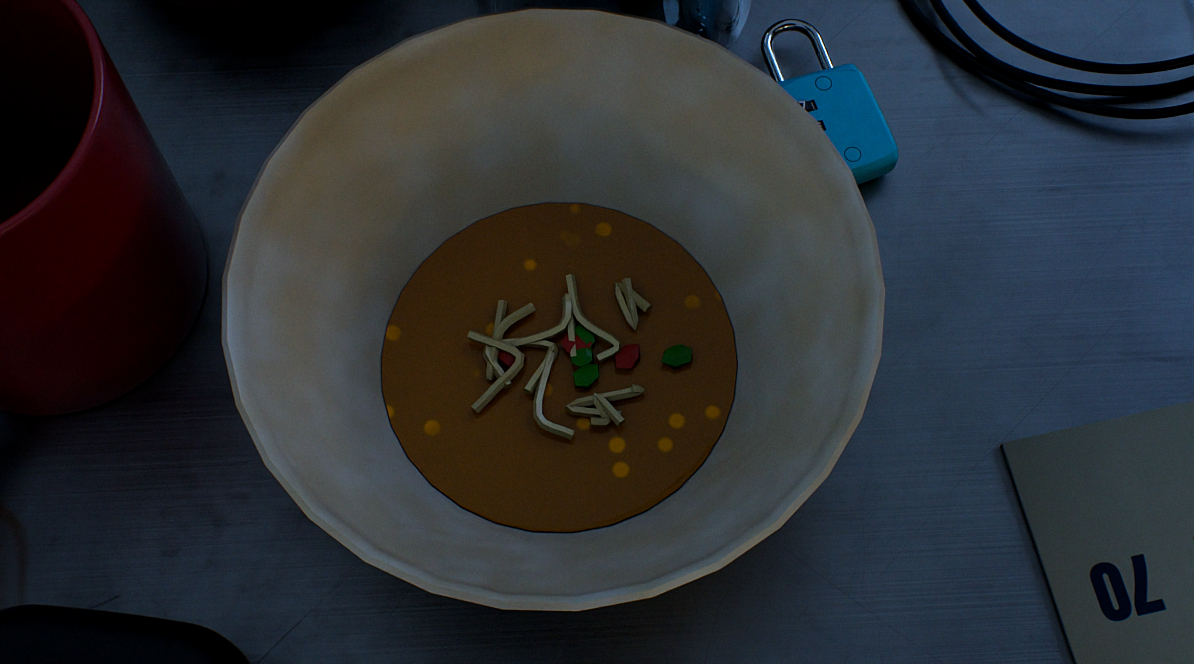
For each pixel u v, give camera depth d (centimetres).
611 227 42.5
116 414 42.4
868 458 41.9
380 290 41.1
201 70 46.4
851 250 37.5
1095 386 42.6
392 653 39.9
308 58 46.6
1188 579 40.4
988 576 40.7
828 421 36.1
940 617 40.3
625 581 34.7
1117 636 39.8
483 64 40.0
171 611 40.4
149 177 38.3
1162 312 43.5
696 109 40.1
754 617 40.3
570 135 41.5
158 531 41.2
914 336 43.2
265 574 40.7
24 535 41.1
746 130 39.5
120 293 38.7
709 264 41.8
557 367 40.9
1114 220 44.5
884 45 46.7
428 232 41.8
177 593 40.5
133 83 46.3
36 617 37.3
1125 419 42.0
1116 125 45.7
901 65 46.5
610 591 33.8
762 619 40.3
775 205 39.6
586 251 42.2
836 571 40.7
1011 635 40.1
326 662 39.9
